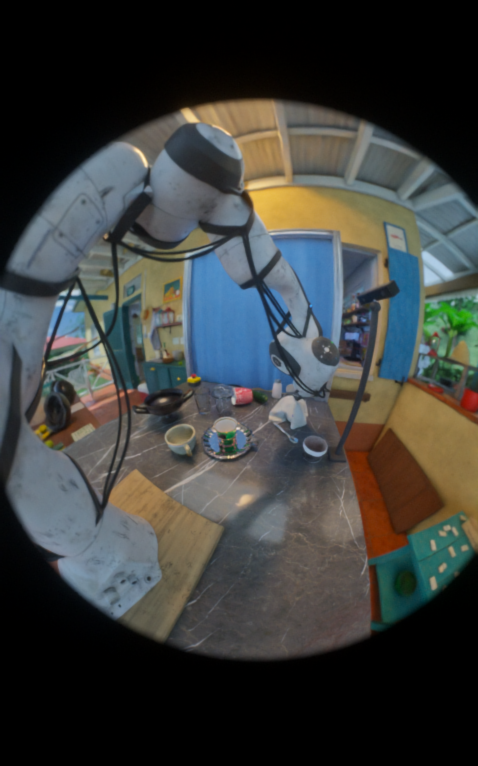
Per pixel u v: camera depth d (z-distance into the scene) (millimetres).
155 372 1591
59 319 57
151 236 112
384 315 832
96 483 165
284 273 218
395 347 824
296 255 569
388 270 678
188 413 578
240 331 802
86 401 1760
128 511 142
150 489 212
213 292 776
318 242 508
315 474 313
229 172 51
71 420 426
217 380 977
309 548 139
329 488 265
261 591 70
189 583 63
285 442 442
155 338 1899
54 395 307
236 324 803
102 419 1424
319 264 557
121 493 171
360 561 87
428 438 520
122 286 1834
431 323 3109
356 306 1660
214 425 416
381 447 1010
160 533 130
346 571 79
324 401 736
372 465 1022
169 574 67
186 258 115
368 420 1159
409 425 756
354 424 1212
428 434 529
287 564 115
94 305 2406
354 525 161
